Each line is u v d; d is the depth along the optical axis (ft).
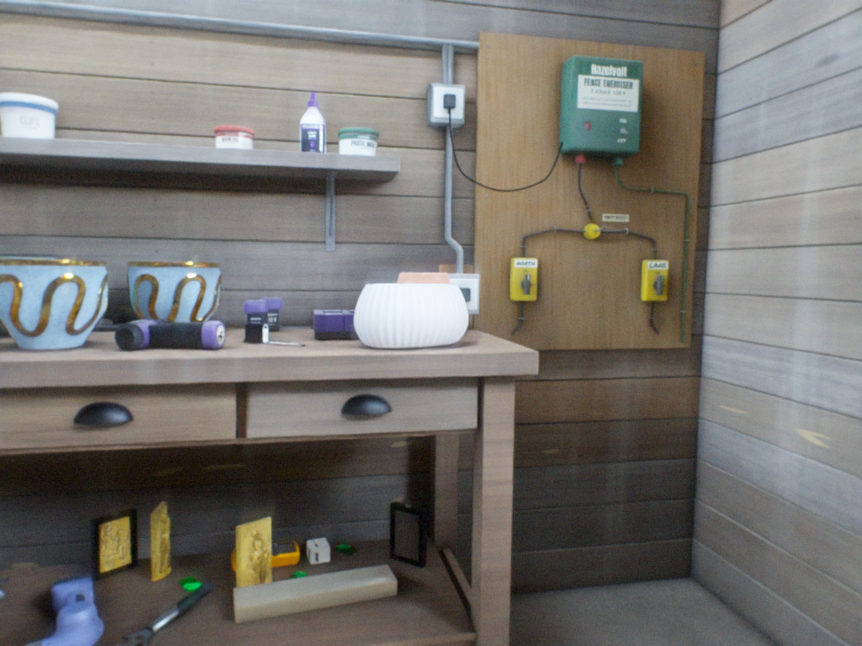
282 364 3.883
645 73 6.332
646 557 6.888
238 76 5.598
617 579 6.837
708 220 6.705
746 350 6.147
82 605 4.267
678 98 6.430
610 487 6.726
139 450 5.700
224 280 5.723
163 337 4.078
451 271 5.684
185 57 5.496
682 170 6.509
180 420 3.963
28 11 5.223
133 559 5.433
